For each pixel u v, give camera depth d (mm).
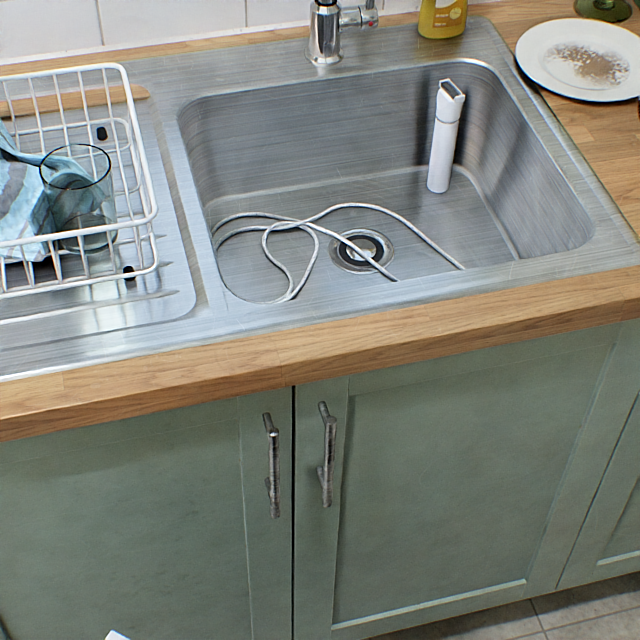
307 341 1034
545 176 1260
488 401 1212
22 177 1134
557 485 1418
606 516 1516
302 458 1184
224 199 1430
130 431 1062
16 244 992
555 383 1221
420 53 1380
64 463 1087
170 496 1187
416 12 1453
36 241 996
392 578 1501
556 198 1240
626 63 1369
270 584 1398
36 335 1038
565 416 1284
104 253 1120
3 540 1165
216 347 1027
